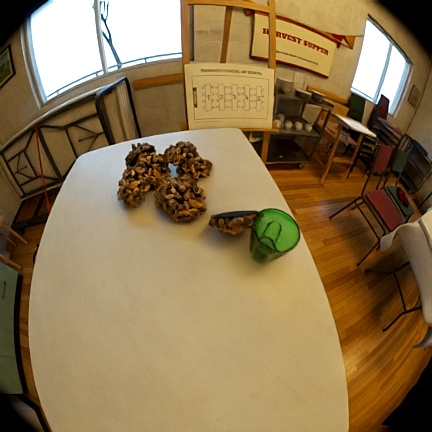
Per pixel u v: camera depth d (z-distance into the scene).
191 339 0.248
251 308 0.282
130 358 0.216
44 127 0.803
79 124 0.958
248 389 0.191
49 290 0.262
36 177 1.087
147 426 0.128
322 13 0.437
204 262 0.333
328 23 0.521
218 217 0.315
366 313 0.817
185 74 0.707
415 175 1.639
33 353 0.153
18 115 0.657
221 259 0.337
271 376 0.204
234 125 0.961
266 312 0.276
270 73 0.749
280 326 0.259
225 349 0.239
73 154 1.127
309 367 0.204
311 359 0.213
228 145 0.575
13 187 1.010
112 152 0.566
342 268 1.050
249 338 0.250
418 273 0.416
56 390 0.118
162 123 1.428
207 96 0.817
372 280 0.963
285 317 0.269
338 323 0.817
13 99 0.482
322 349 0.222
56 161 1.099
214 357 0.230
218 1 0.365
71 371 0.167
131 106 1.132
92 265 0.314
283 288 0.302
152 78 1.021
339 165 1.845
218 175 0.478
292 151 1.535
